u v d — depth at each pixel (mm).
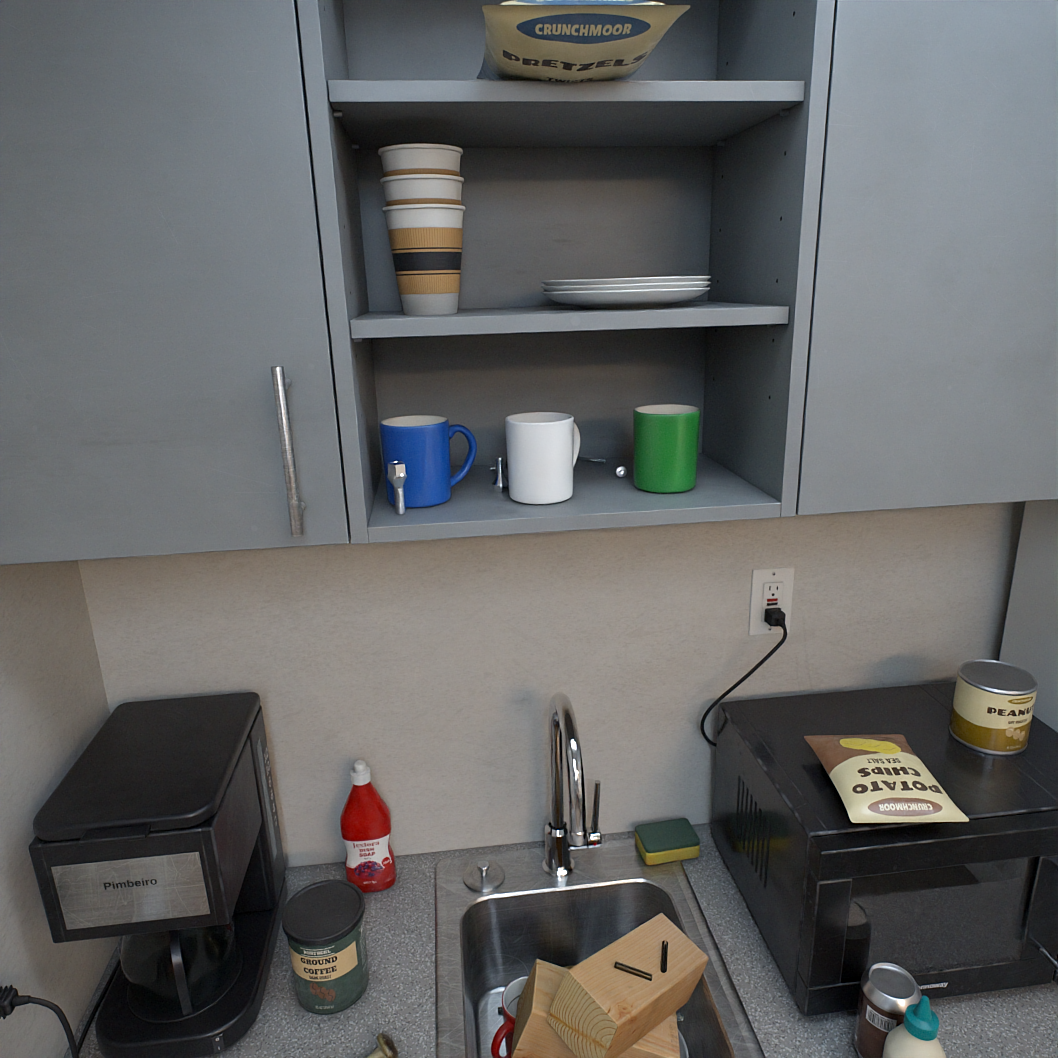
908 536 1282
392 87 736
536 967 1085
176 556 1143
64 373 763
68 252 733
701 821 1399
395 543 1178
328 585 1185
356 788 1212
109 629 1163
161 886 913
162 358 770
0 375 757
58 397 769
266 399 794
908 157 801
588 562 1226
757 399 946
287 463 772
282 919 1039
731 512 893
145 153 717
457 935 1169
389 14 949
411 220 833
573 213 1042
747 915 1195
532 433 884
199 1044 981
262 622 1189
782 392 877
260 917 1160
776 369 888
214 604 1172
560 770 1235
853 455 891
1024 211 833
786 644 1314
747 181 936
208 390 784
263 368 785
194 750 1013
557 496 912
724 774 1260
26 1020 928
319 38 707
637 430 942
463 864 1312
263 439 805
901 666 1355
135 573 1143
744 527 1241
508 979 1282
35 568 1011
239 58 704
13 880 919
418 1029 1026
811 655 1326
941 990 1027
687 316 833
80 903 907
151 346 766
